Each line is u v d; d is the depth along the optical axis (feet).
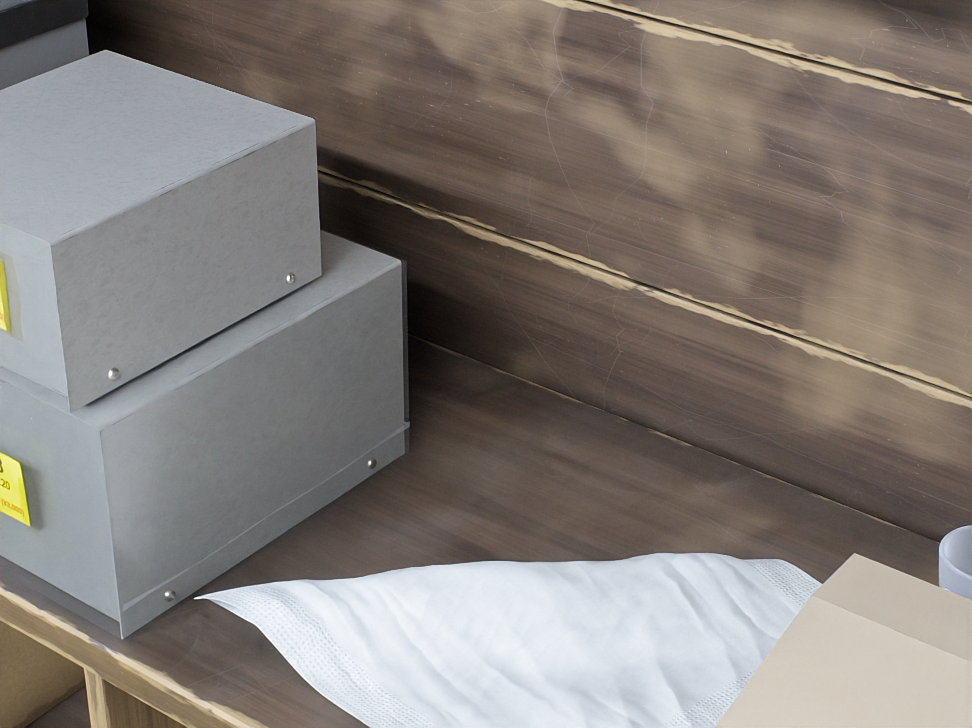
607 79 3.391
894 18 3.001
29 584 3.221
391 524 3.374
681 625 3.099
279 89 3.909
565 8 3.385
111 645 3.085
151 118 3.148
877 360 3.280
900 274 3.183
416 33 3.621
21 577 3.237
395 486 3.475
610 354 3.646
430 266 3.847
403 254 3.880
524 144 3.568
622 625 3.079
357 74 3.758
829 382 3.359
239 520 3.240
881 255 3.191
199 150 3.042
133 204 2.880
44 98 3.215
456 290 3.829
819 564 3.282
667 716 2.936
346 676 3.007
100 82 3.276
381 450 3.505
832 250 3.246
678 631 3.089
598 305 3.615
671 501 3.440
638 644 3.066
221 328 3.128
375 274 3.325
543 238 3.633
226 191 3.033
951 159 3.040
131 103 3.200
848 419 3.366
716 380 3.513
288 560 3.282
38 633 3.186
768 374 3.434
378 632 3.048
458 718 2.928
